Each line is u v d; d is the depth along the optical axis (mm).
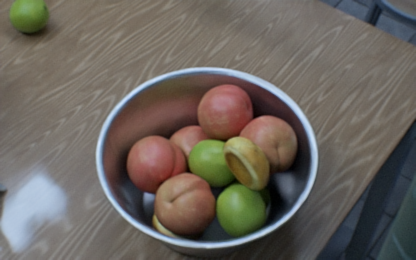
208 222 874
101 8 1253
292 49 1187
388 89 1129
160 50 1184
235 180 935
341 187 1005
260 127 887
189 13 1245
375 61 1170
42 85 1131
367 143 1057
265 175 834
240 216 852
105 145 894
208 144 904
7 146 1050
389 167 1378
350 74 1150
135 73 1149
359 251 1665
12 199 989
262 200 874
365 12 2553
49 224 963
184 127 1021
